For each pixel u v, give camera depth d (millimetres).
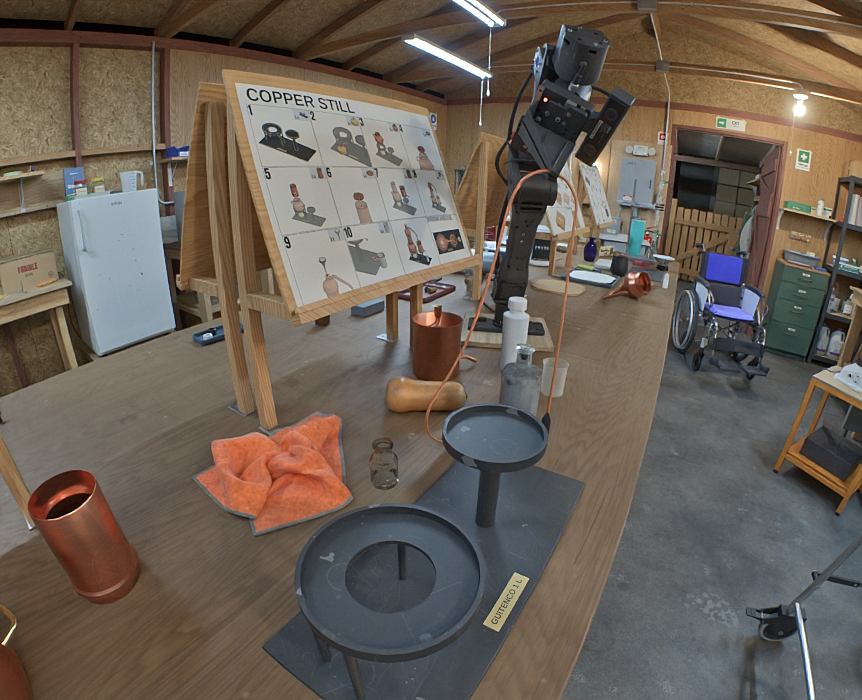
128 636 270
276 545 405
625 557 1396
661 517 1581
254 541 406
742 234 4760
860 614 962
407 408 653
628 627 1119
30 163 1547
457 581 280
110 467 478
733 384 2777
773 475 1783
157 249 1935
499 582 375
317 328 1020
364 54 3191
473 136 4709
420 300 882
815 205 3047
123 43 1697
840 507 1434
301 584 266
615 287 1575
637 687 922
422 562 396
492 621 333
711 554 1367
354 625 241
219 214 513
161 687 237
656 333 1089
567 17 3058
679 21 2754
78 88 1587
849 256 2992
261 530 419
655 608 1175
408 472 537
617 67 2778
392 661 220
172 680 245
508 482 517
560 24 3195
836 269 2844
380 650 218
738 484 1743
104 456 497
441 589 273
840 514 1456
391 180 628
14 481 326
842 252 3024
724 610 1124
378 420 650
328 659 285
